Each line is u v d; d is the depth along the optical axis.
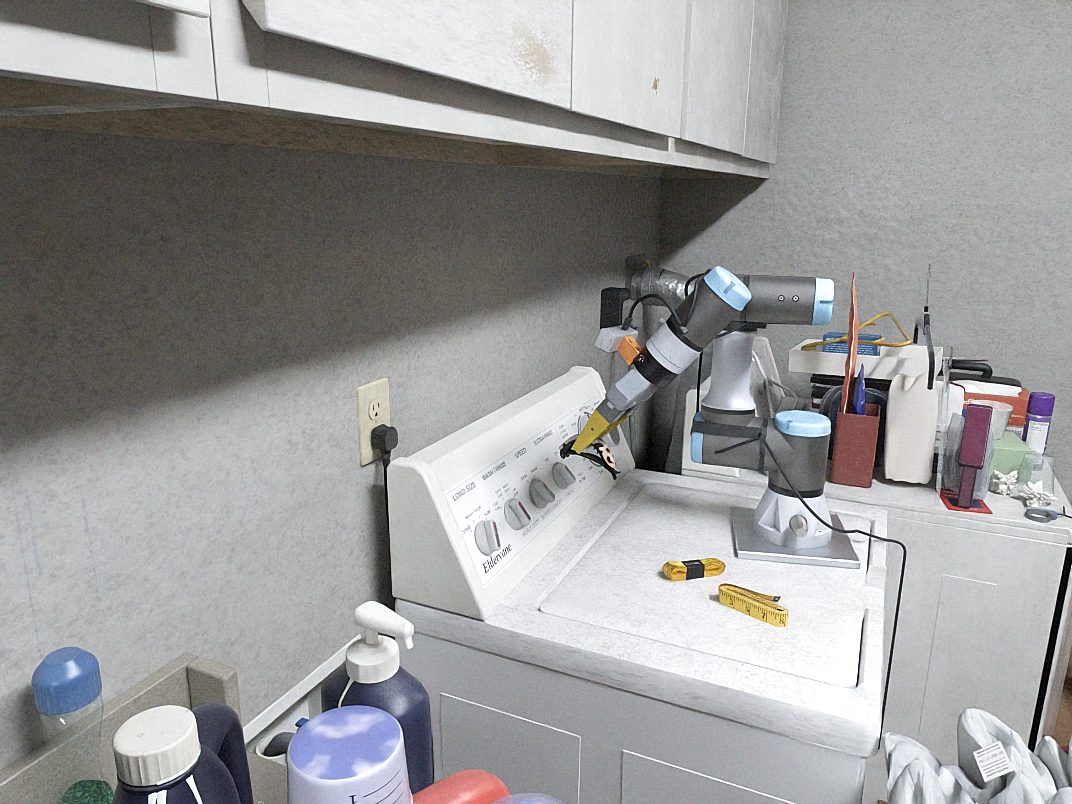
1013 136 1.908
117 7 0.357
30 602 0.668
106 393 0.712
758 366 2.001
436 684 1.119
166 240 0.752
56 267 0.656
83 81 0.347
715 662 0.968
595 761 1.030
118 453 0.730
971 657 1.470
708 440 1.273
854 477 1.537
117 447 0.729
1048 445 2.027
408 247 1.129
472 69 0.610
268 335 0.892
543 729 1.053
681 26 1.130
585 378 1.597
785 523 1.251
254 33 0.433
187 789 0.454
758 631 1.035
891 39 1.969
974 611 1.449
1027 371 2.009
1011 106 1.895
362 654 0.614
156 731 0.454
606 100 0.886
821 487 1.254
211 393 0.824
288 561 0.966
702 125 1.312
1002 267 1.980
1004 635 1.438
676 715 0.961
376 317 1.077
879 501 1.478
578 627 1.044
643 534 1.328
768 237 2.204
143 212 0.726
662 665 0.961
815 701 0.894
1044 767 0.787
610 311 1.908
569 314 1.734
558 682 1.026
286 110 0.463
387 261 1.086
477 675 1.083
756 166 1.959
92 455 0.706
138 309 0.733
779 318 1.028
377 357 1.090
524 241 1.481
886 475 1.545
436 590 1.078
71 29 0.339
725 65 1.420
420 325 1.182
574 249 1.718
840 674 0.944
